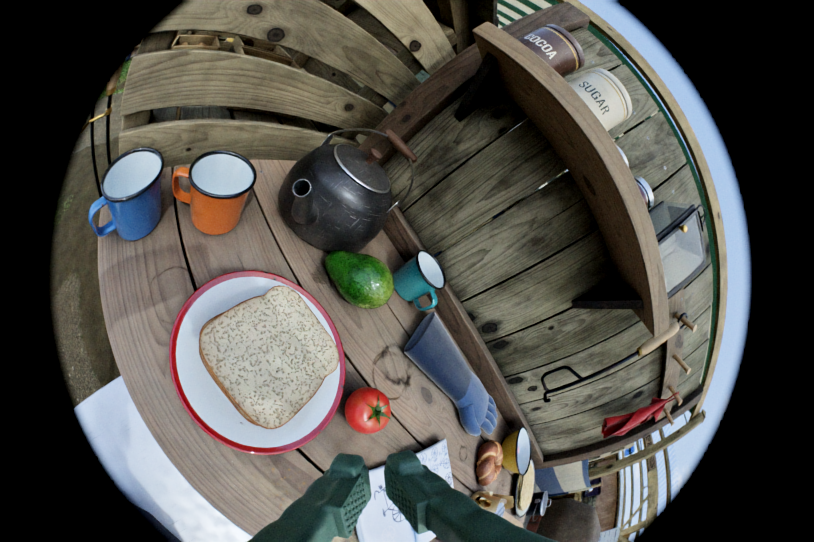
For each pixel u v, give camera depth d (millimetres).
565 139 203
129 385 56
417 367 347
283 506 103
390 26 180
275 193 291
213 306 159
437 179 407
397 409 274
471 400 353
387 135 345
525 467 358
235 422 124
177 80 68
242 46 167
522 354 434
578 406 381
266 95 209
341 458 75
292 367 156
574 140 180
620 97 98
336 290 303
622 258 217
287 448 139
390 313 364
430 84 305
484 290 449
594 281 305
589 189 230
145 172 95
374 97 372
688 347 147
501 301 425
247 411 110
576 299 331
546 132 248
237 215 200
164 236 136
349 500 51
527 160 307
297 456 152
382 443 228
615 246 229
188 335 125
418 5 140
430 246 467
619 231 193
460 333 466
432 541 153
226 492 75
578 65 125
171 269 137
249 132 254
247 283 195
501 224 376
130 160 64
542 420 452
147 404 65
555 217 316
